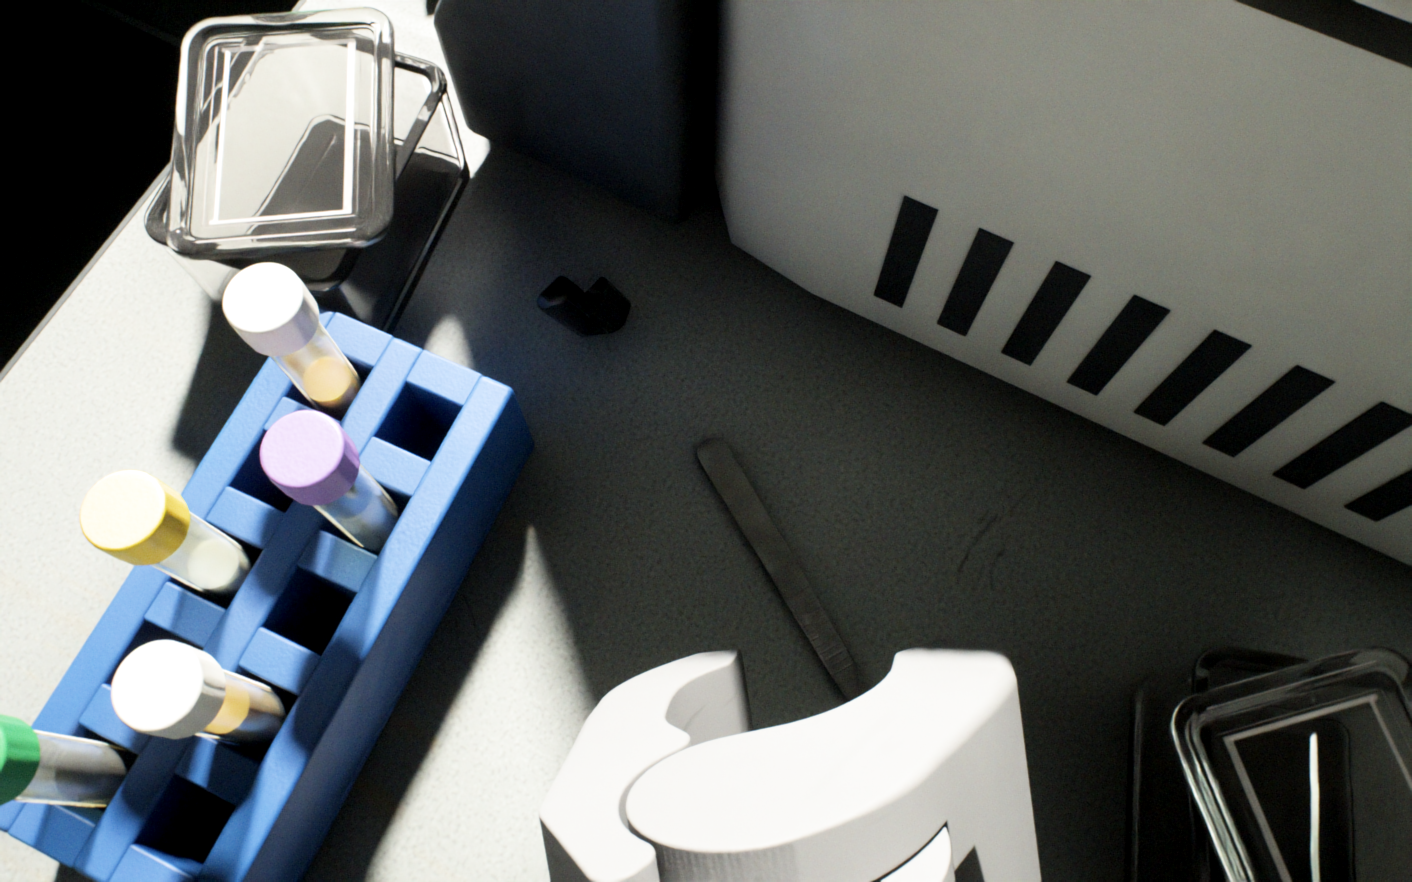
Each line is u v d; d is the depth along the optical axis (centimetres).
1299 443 32.6
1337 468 32.6
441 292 41.5
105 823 30.0
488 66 37.1
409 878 34.3
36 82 153.6
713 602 37.3
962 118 27.5
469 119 41.1
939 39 25.6
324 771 32.1
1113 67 23.8
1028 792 24.0
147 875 29.6
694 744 25.2
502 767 35.5
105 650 31.7
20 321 140.5
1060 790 35.1
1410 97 21.1
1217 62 22.4
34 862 34.5
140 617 32.0
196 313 41.3
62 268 143.2
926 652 25.9
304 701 31.1
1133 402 35.0
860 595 37.4
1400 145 22.0
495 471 36.1
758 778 19.7
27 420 39.8
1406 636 36.8
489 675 36.5
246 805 30.2
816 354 40.6
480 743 35.7
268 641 31.8
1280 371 30.1
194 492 33.4
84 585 37.6
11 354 138.9
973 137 27.9
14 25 157.1
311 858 34.2
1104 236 28.8
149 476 27.6
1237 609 37.2
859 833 18.0
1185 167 25.3
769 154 33.5
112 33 156.6
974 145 28.2
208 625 32.0
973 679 22.9
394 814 35.0
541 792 35.2
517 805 35.0
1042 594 37.4
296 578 32.9
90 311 41.3
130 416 39.8
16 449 39.4
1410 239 24.0
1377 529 34.5
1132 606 37.2
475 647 36.8
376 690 33.6
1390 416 29.4
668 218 40.4
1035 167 27.8
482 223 42.6
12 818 30.1
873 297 37.2
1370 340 27.3
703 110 36.9
